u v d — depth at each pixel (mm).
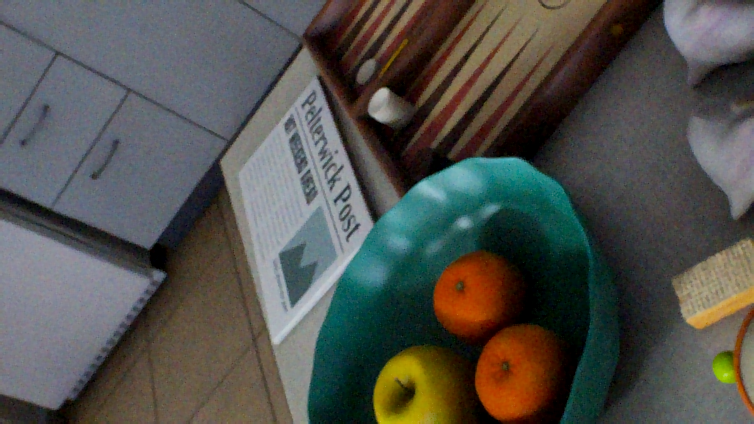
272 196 924
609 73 624
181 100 2611
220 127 2697
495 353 527
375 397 570
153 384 2694
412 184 718
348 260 769
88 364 2919
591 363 453
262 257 887
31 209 2681
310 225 840
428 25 777
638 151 574
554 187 522
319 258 804
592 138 611
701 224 515
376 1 920
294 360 781
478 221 621
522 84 680
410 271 649
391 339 646
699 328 487
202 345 2553
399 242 643
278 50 2614
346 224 793
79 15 2389
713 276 477
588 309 544
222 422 2297
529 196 576
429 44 786
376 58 871
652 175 557
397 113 772
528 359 507
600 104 618
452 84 752
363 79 860
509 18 728
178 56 2534
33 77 2445
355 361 640
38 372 2878
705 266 483
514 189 579
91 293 2770
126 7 2415
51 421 3044
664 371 494
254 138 1033
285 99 1011
